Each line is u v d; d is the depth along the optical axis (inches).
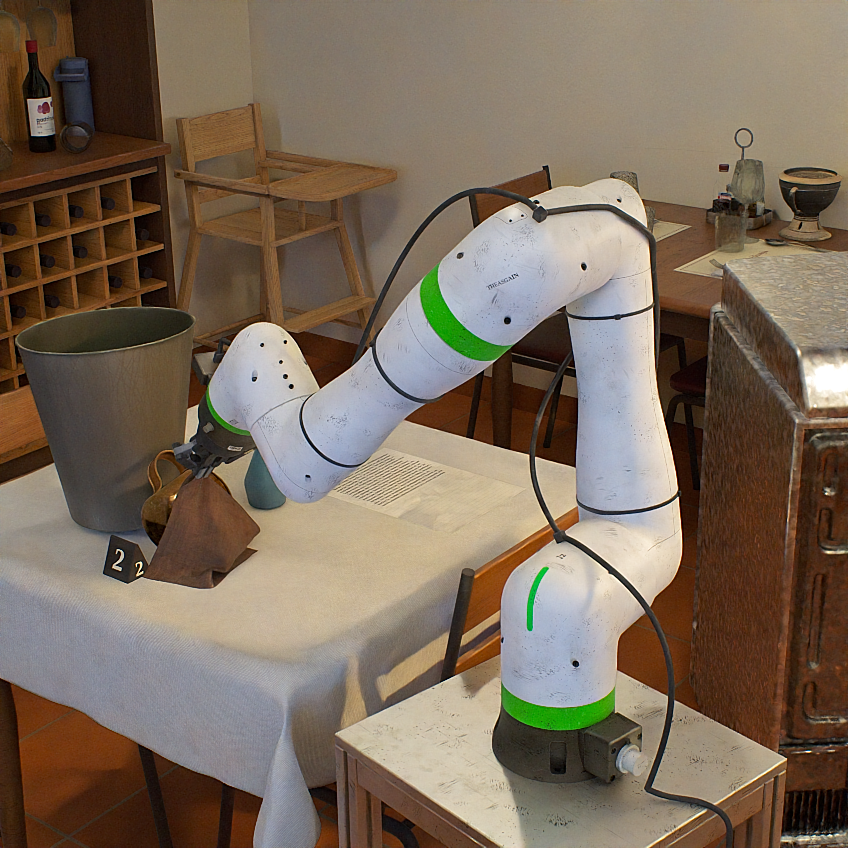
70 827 114.64
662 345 158.72
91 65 177.45
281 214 196.06
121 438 89.31
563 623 67.25
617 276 69.41
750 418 106.21
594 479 72.65
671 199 170.50
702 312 134.63
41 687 89.34
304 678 77.46
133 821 115.19
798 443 95.90
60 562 89.73
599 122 173.15
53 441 90.20
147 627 82.10
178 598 85.45
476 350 66.00
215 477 89.69
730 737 73.16
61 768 121.68
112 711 85.76
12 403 105.14
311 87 197.73
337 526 93.74
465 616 79.91
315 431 72.45
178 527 86.96
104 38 174.74
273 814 76.23
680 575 150.60
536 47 175.24
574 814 67.73
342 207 192.87
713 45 161.91
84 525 92.32
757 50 159.09
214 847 112.17
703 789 69.34
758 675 106.46
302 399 74.97
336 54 193.54
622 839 66.07
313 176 186.40
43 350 92.09
